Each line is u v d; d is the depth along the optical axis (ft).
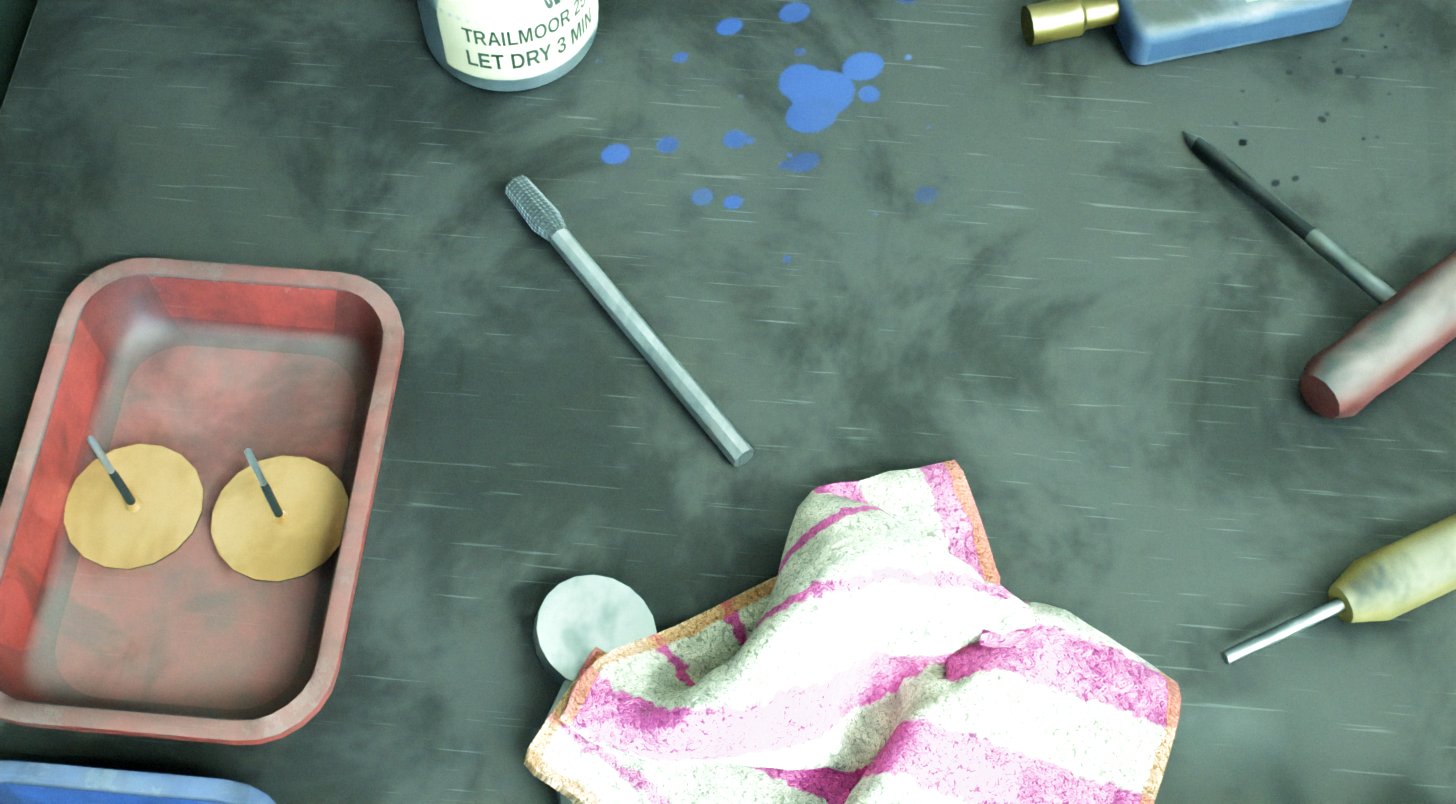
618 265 2.238
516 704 1.977
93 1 2.430
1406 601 1.976
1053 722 1.887
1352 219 2.270
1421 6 2.427
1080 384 2.161
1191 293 2.220
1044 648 1.895
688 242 2.253
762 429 2.133
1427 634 2.015
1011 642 1.899
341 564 1.946
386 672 1.994
